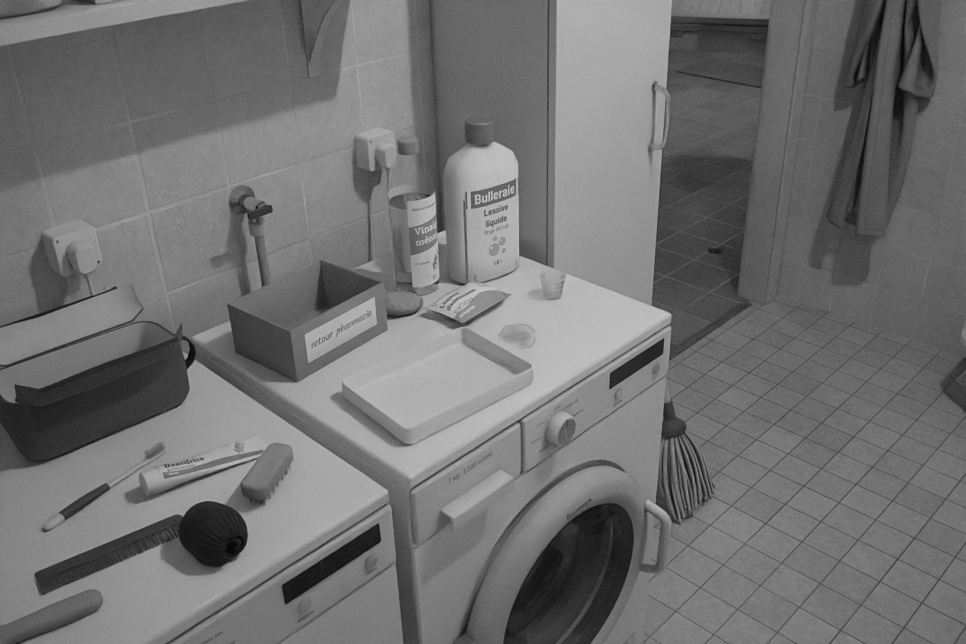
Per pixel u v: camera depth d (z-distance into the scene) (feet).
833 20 9.551
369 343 4.947
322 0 5.268
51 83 4.341
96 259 4.652
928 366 9.749
